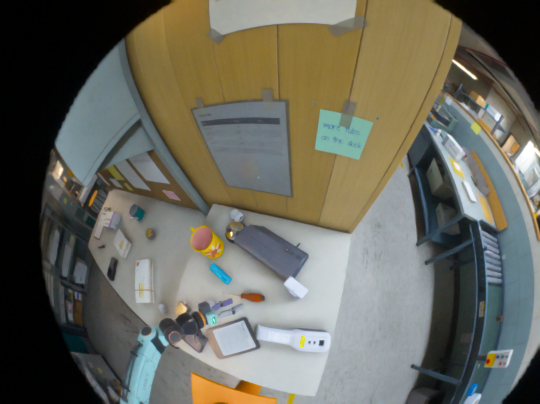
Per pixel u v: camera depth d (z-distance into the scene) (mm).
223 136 305
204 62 137
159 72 122
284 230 583
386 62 116
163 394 680
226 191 527
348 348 1183
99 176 581
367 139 251
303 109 227
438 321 1234
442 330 1181
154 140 278
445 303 1316
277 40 116
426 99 140
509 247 641
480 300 634
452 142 1120
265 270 522
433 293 1376
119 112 116
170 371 889
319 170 356
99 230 628
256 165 381
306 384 367
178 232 677
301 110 230
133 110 154
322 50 126
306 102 214
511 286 508
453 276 1449
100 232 623
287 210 560
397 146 241
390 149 252
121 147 183
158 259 611
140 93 150
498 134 2241
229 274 510
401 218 1747
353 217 496
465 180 1055
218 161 388
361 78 154
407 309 1320
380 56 111
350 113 214
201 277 497
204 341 312
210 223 584
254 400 341
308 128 262
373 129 228
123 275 542
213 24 66
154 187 557
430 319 1255
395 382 981
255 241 457
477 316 602
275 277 515
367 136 244
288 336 400
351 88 174
